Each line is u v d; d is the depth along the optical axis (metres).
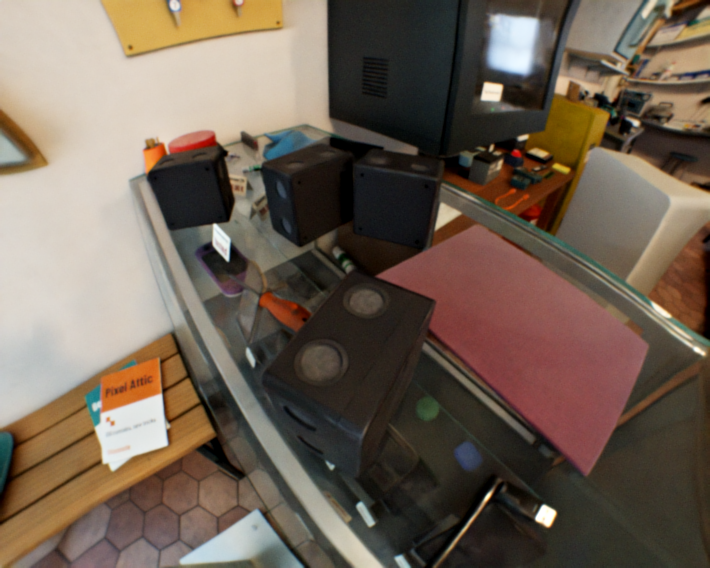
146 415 0.670
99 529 0.755
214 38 0.520
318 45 0.688
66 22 0.361
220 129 0.675
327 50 0.712
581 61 1.554
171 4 0.400
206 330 0.301
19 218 0.442
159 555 0.729
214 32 0.500
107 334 0.749
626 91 2.905
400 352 0.158
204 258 0.671
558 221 1.879
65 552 0.715
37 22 0.351
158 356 0.812
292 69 0.692
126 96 0.475
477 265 0.355
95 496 0.505
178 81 0.535
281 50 0.639
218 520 0.857
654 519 0.214
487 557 0.228
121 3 0.373
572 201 1.402
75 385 0.729
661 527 0.205
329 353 0.160
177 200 0.383
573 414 0.219
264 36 0.589
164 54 0.473
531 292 0.324
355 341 0.162
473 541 0.240
